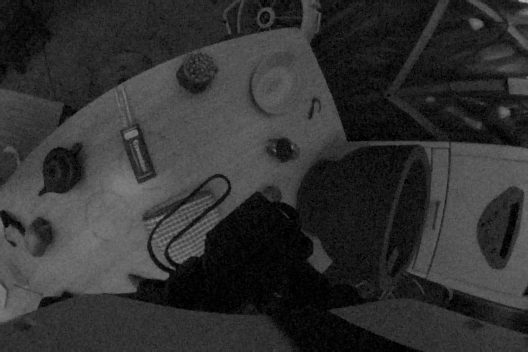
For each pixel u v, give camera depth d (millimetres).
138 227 408
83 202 334
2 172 185
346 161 470
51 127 324
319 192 551
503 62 548
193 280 82
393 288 997
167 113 419
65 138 298
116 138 366
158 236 374
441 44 1131
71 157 279
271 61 506
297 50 584
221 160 499
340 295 60
